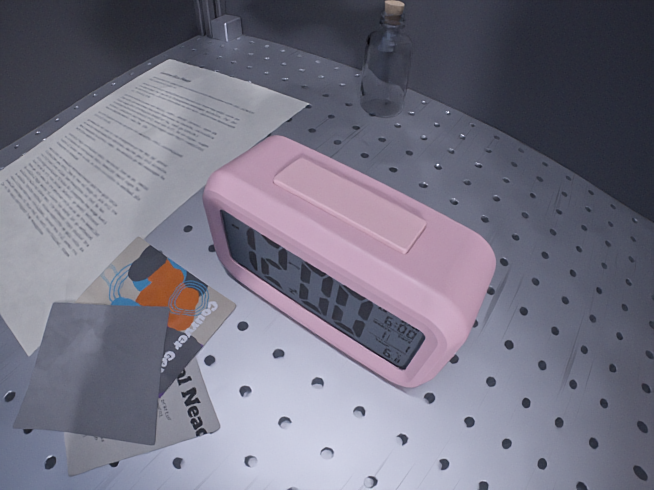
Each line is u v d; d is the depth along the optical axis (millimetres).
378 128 306
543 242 239
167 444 156
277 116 312
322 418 170
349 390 179
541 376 181
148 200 251
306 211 148
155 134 298
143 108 324
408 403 175
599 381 177
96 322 192
